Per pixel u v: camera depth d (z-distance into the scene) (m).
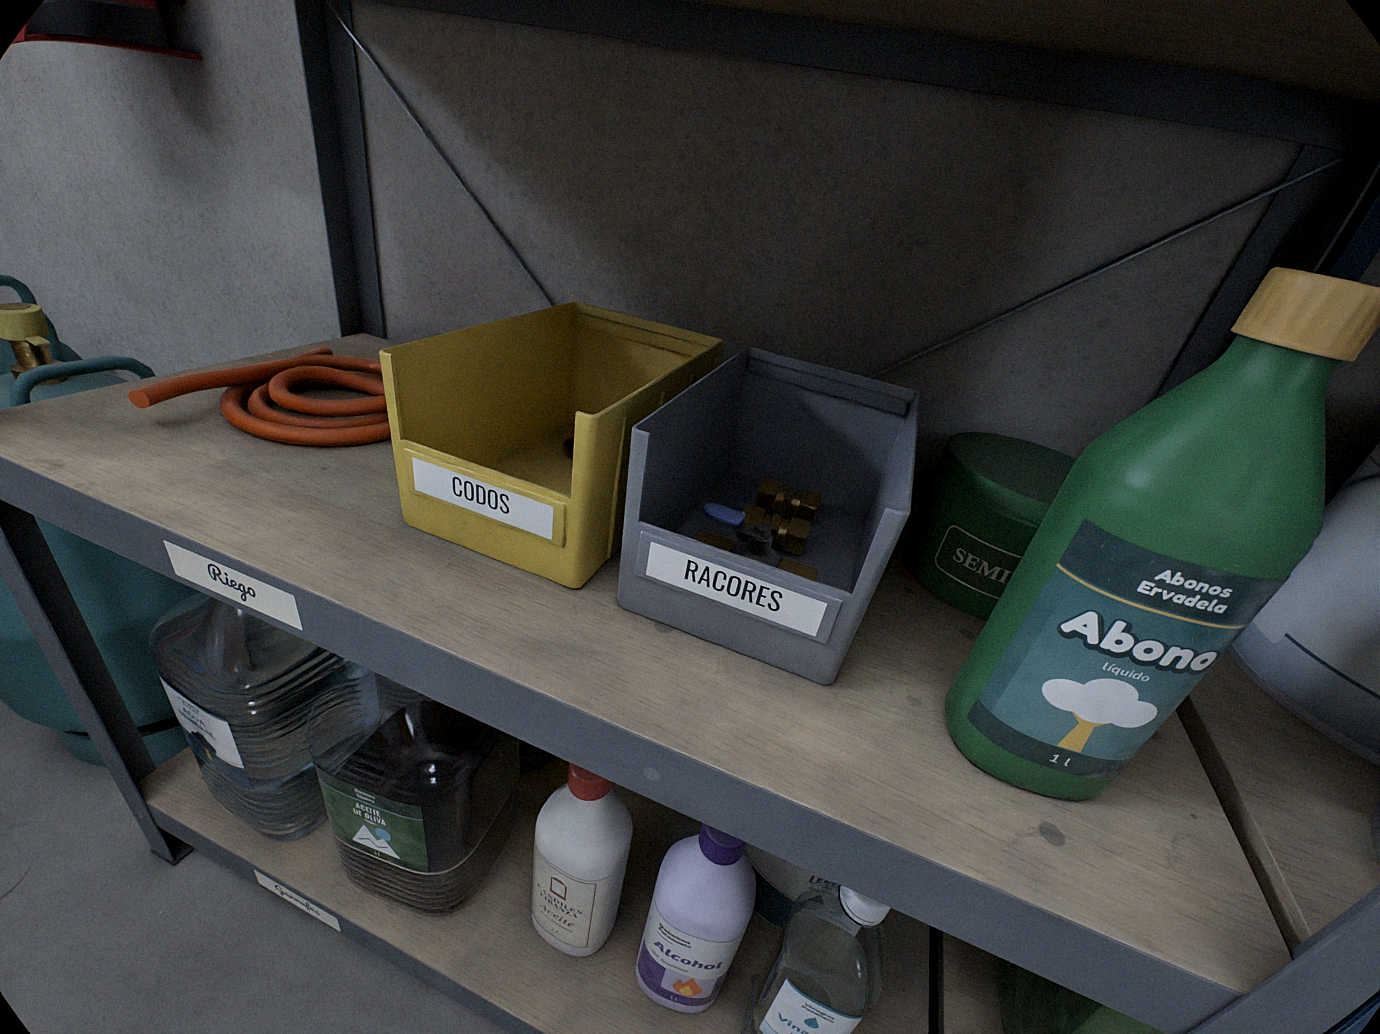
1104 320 0.483
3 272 0.967
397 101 0.608
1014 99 0.442
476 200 0.626
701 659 0.354
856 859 0.285
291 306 0.782
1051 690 0.277
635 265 0.598
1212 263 0.445
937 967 0.651
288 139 0.672
